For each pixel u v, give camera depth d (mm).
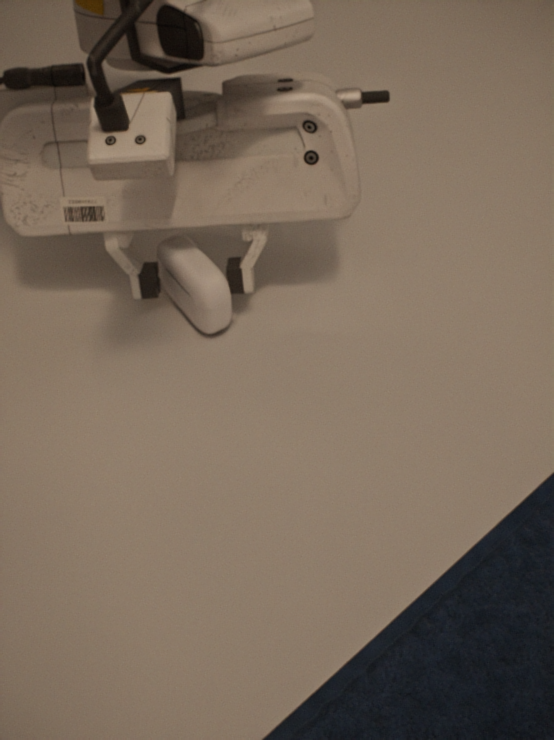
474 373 634
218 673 518
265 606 540
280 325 661
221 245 707
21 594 546
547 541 556
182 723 502
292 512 575
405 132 780
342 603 540
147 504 580
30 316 669
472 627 526
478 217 721
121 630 533
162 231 717
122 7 528
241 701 508
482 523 569
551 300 671
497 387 627
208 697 510
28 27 874
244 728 500
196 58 516
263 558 557
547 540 557
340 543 562
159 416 618
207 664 521
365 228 716
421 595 538
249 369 639
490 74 823
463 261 694
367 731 494
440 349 647
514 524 563
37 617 538
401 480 587
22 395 629
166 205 609
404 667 514
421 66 831
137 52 536
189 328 661
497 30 861
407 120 789
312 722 497
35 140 595
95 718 504
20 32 869
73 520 574
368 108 799
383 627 532
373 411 618
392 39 855
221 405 622
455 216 722
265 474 591
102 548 563
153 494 584
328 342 652
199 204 608
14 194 609
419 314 665
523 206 727
